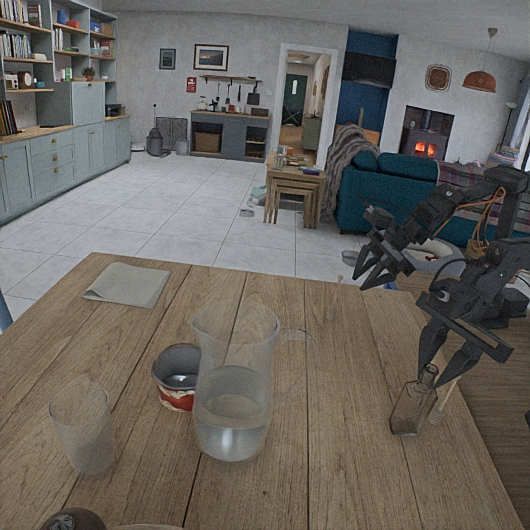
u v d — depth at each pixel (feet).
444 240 11.077
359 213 10.980
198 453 1.577
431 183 10.411
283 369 2.146
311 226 11.618
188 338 2.316
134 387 1.890
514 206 2.786
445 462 1.603
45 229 9.752
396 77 18.989
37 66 11.285
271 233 10.950
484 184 2.523
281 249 9.965
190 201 13.030
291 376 2.099
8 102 9.167
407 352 2.385
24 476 1.330
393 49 18.904
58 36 11.314
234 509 1.351
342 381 2.093
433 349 1.679
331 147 14.295
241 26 18.519
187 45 19.212
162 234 10.120
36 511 1.213
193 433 1.674
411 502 1.412
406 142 20.747
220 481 1.461
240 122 19.677
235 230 10.887
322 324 2.601
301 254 9.801
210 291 2.855
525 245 1.385
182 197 13.389
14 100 10.806
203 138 20.404
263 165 20.190
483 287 1.432
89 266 3.014
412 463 1.599
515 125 18.224
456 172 10.279
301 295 2.936
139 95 20.744
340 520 1.335
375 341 2.478
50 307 2.430
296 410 1.869
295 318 2.637
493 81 14.153
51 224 10.111
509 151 18.131
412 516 1.353
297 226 11.728
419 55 18.254
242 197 14.060
